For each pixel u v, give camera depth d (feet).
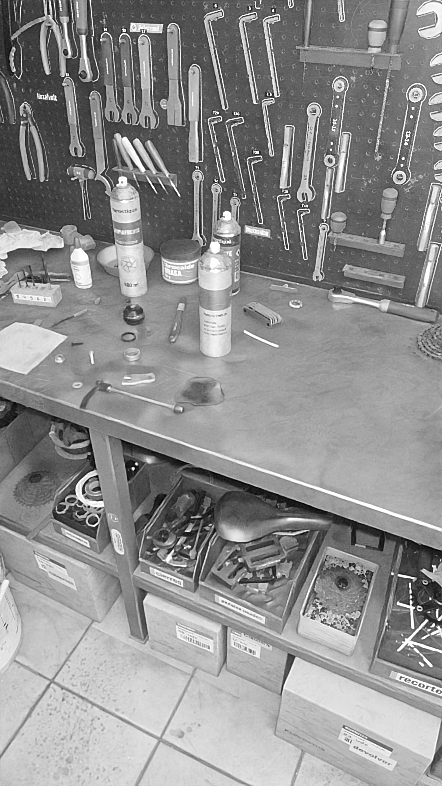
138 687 4.956
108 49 4.138
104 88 4.360
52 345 3.967
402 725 3.843
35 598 5.627
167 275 4.650
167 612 4.647
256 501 4.424
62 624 5.414
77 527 4.652
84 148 4.759
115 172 4.767
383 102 3.530
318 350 3.931
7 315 4.290
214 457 3.169
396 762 3.921
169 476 5.393
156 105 4.261
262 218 4.436
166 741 4.621
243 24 3.671
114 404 3.480
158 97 4.217
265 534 4.266
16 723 4.711
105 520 4.612
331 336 4.067
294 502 4.921
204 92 4.048
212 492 4.828
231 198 4.450
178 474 5.413
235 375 3.708
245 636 4.522
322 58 3.583
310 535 4.645
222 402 3.496
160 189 4.677
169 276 4.640
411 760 3.806
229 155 4.248
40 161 4.951
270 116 3.949
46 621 5.437
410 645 3.735
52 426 5.632
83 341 4.015
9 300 4.466
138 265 4.352
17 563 5.474
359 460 3.113
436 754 4.367
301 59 3.639
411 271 4.166
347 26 3.470
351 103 3.676
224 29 3.739
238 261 4.376
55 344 3.977
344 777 4.406
